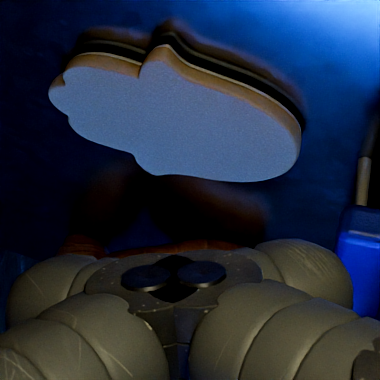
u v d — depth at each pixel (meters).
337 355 0.073
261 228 0.352
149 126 0.277
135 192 0.357
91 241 0.418
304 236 0.347
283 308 0.083
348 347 0.074
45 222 0.429
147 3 0.230
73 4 0.241
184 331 0.087
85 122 0.288
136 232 0.402
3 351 0.078
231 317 0.083
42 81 0.289
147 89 0.255
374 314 0.301
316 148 0.276
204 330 0.084
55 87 0.271
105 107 0.274
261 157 0.274
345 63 0.228
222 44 0.237
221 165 0.288
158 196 0.353
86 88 0.265
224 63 0.246
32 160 0.358
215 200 0.339
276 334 0.079
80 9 0.242
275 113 0.249
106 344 0.081
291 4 0.212
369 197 0.297
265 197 0.323
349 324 0.078
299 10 0.213
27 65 0.282
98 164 0.341
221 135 0.268
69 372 0.077
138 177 0.341
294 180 0.302
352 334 0.076
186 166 0.297
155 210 0.369
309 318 0.079
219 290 0.088
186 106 0.257
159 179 0.337
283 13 0.216
